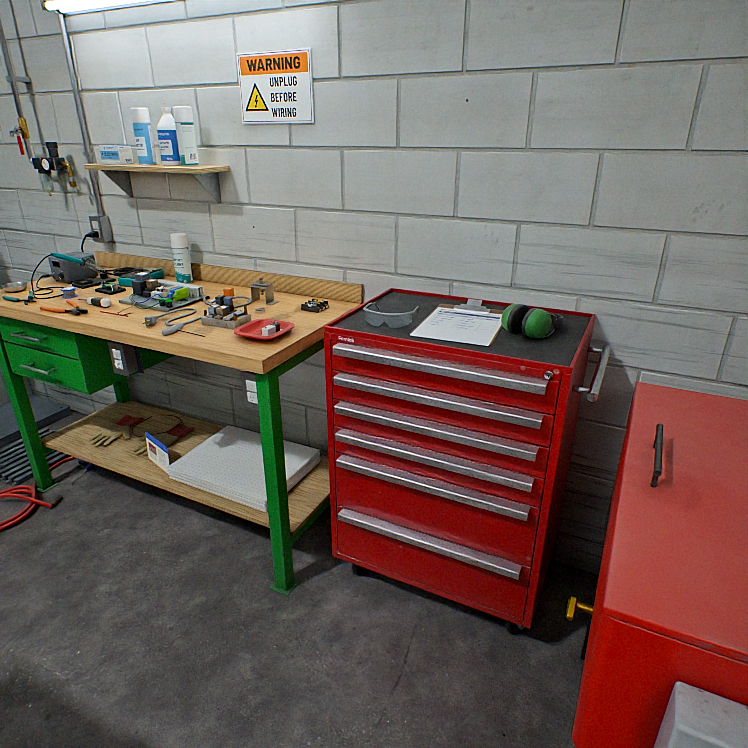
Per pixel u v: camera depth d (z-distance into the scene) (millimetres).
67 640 1755
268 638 1757
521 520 1507
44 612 1857
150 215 2339
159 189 2262
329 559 2077
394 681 1619
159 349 1701
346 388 1614
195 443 2430
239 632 1779
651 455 1043
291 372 2306
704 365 1577
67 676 1639
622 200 1517
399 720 1512
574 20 1416
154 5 1957
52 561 2076
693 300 1528
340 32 1701
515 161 1605
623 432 1757
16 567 2049
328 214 1950
